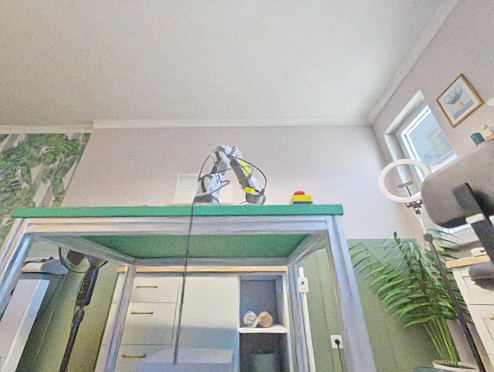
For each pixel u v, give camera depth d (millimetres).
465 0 1574
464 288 1123
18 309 1629
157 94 2441
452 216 662
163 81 2296
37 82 2306
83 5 1706
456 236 1762
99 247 1017
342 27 1844
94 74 2225
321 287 1876
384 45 1974
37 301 1704
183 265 1313
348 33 1886
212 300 1419
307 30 1865
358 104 2566
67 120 2790
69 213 688
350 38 1922
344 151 2566
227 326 1350
